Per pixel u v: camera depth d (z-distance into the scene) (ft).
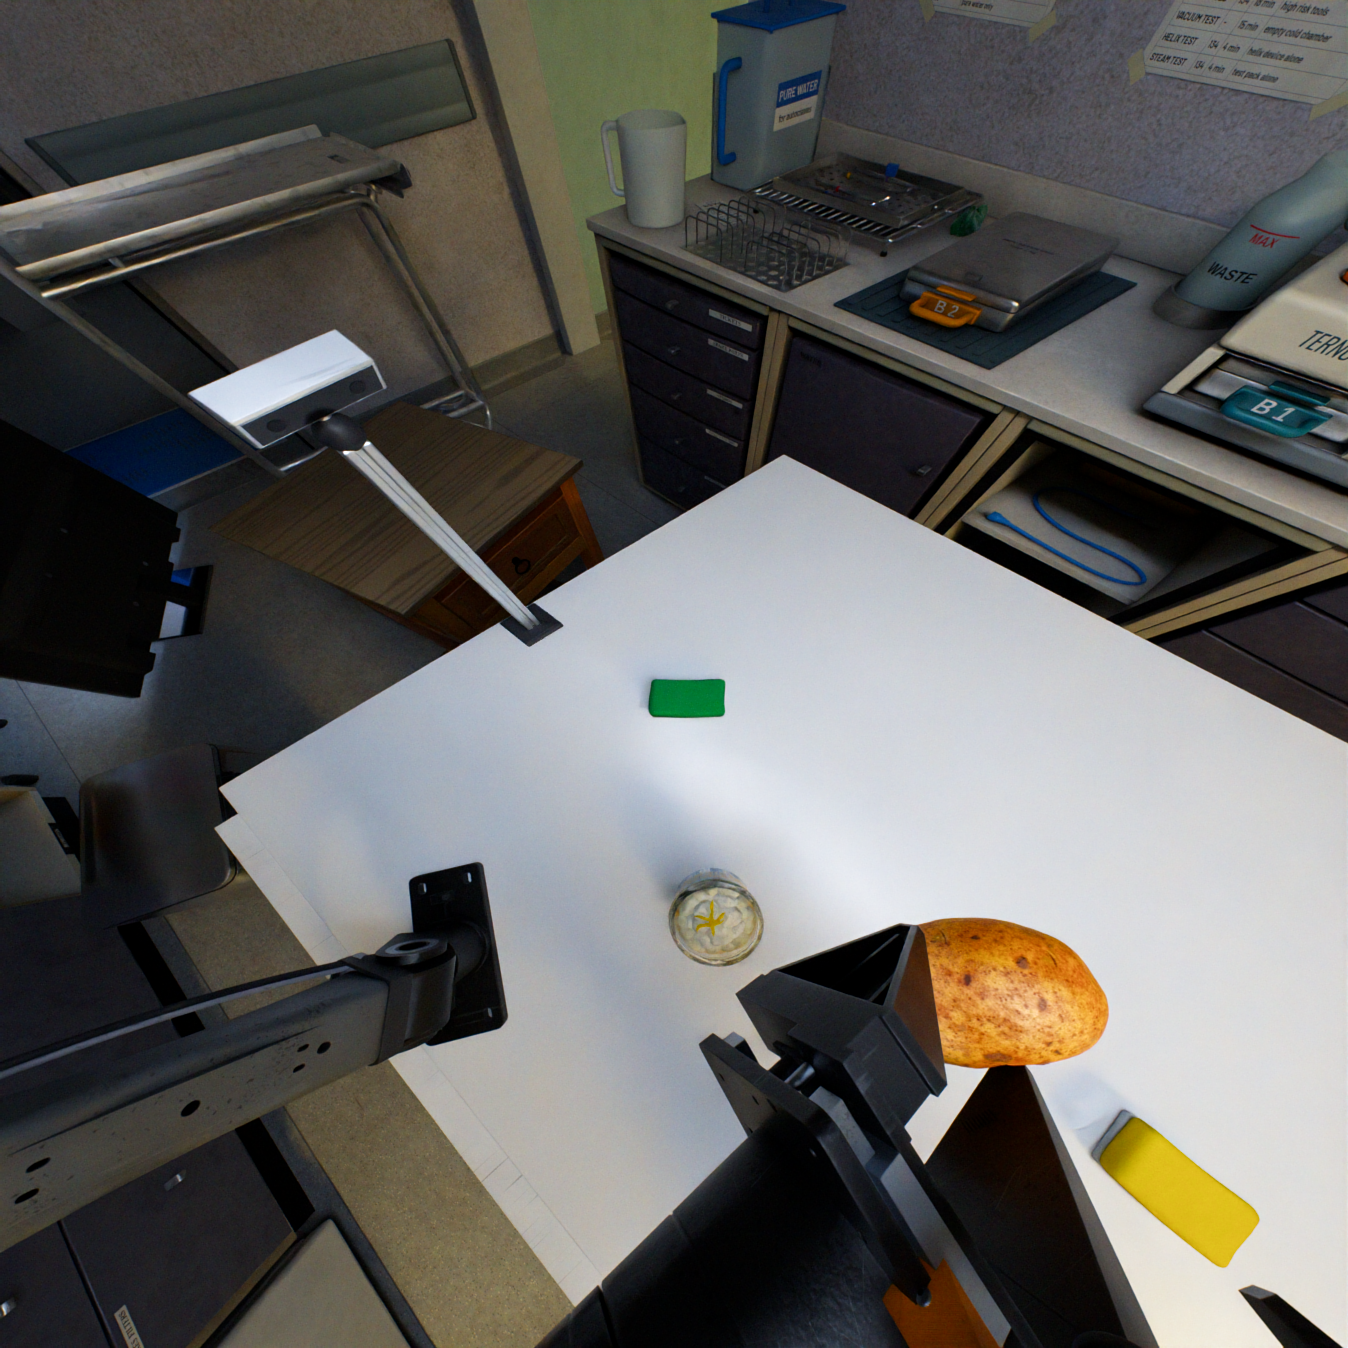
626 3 4.449
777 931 1.526
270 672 4.758
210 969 3.650
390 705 1.895
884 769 1.745
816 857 1.619
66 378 6.925
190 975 3.636
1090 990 0.580
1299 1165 1.265
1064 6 2.127
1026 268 2.237
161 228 2.780
